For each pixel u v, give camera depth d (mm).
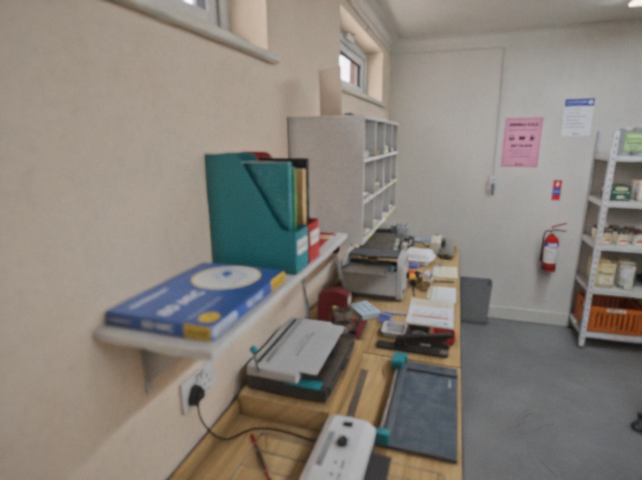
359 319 1879
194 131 1005
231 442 1155
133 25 796
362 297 2193
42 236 649
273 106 1422
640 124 3192
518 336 3531
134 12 796
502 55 3371
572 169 3411
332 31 1995
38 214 640
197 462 1066
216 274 968
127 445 862
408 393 1346
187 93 969
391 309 2037
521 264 3721
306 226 1097
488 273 3833
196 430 1107
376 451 1118
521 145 3487
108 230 774
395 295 2125
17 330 622
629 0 2592
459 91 3537
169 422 993
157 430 952
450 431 1171
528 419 2496
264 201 1045
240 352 1318
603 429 2407
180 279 936
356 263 2190
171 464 1012
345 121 1473
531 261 3688
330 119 1489
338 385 1291
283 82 1488
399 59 3626
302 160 1129
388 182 2151
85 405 752
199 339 711
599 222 3079
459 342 1706
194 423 1096
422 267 2688
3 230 592
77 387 732
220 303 798
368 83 3369
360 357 1558
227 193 1053
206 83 1038
